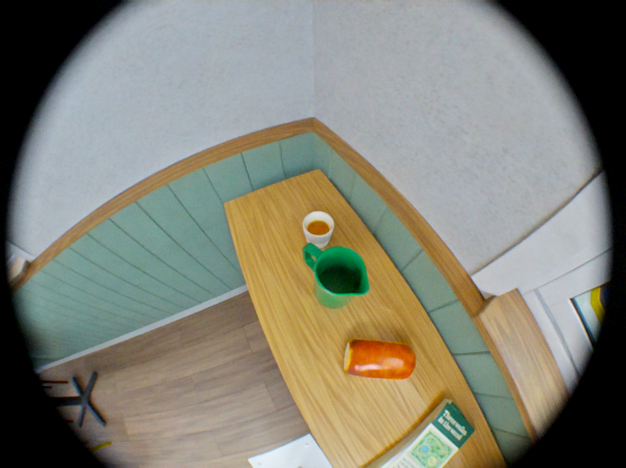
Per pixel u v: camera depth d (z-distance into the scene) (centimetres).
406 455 18.3
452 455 16.5
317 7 22.2
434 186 23.9
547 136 7.8
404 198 30.7
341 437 23.0
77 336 63.0
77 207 29.4
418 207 28.7
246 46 26.4
